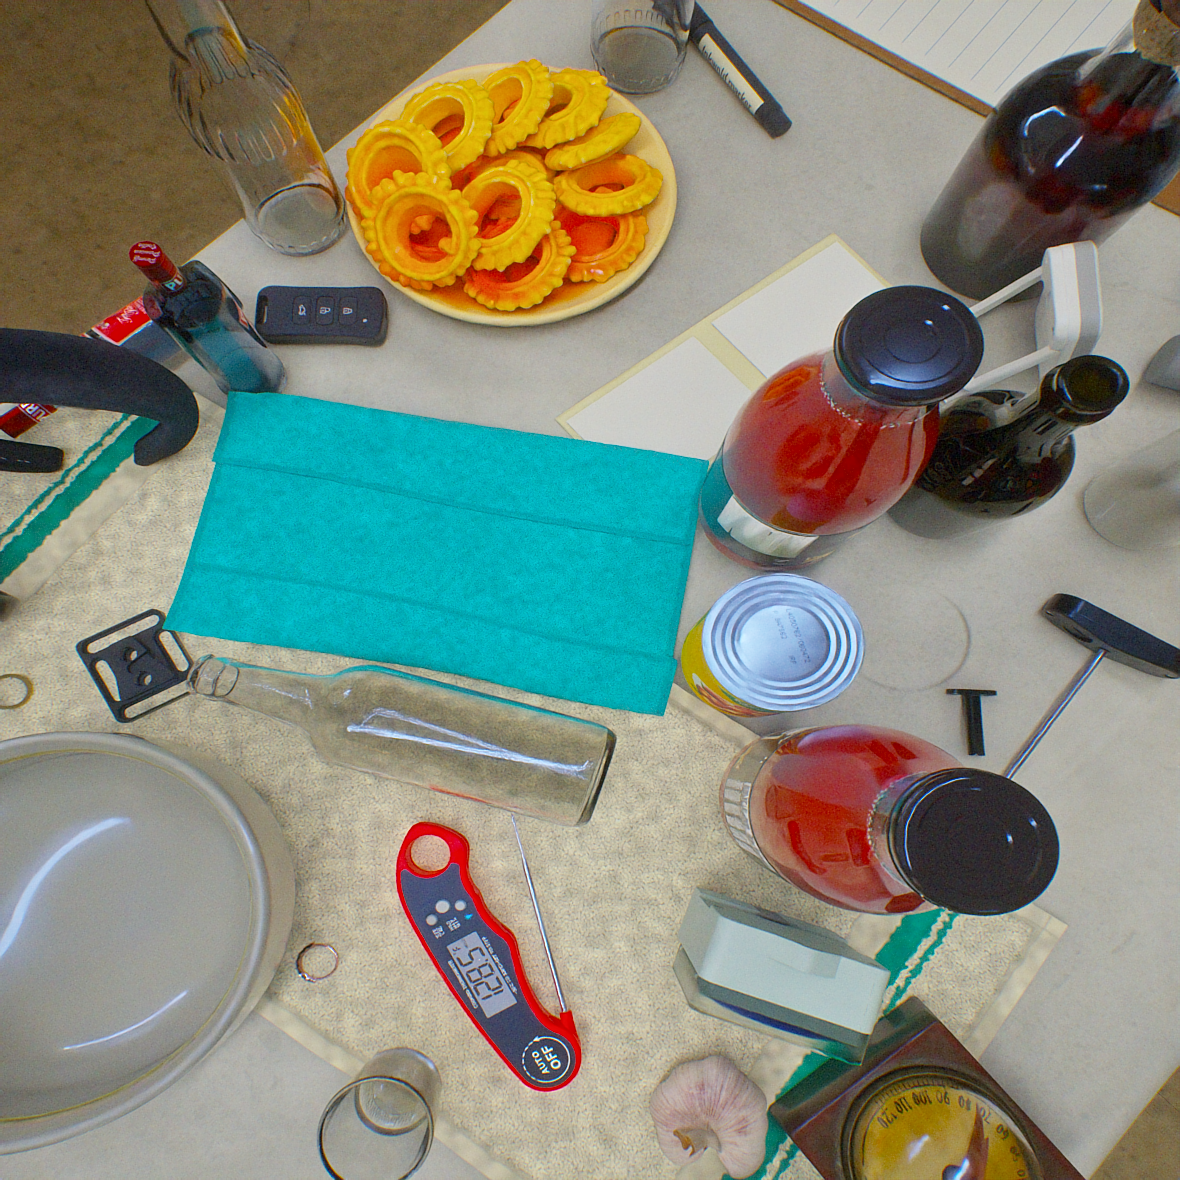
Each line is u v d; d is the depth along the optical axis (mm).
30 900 531
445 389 614
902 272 631
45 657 574
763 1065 529
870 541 594
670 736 565
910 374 341
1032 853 304
